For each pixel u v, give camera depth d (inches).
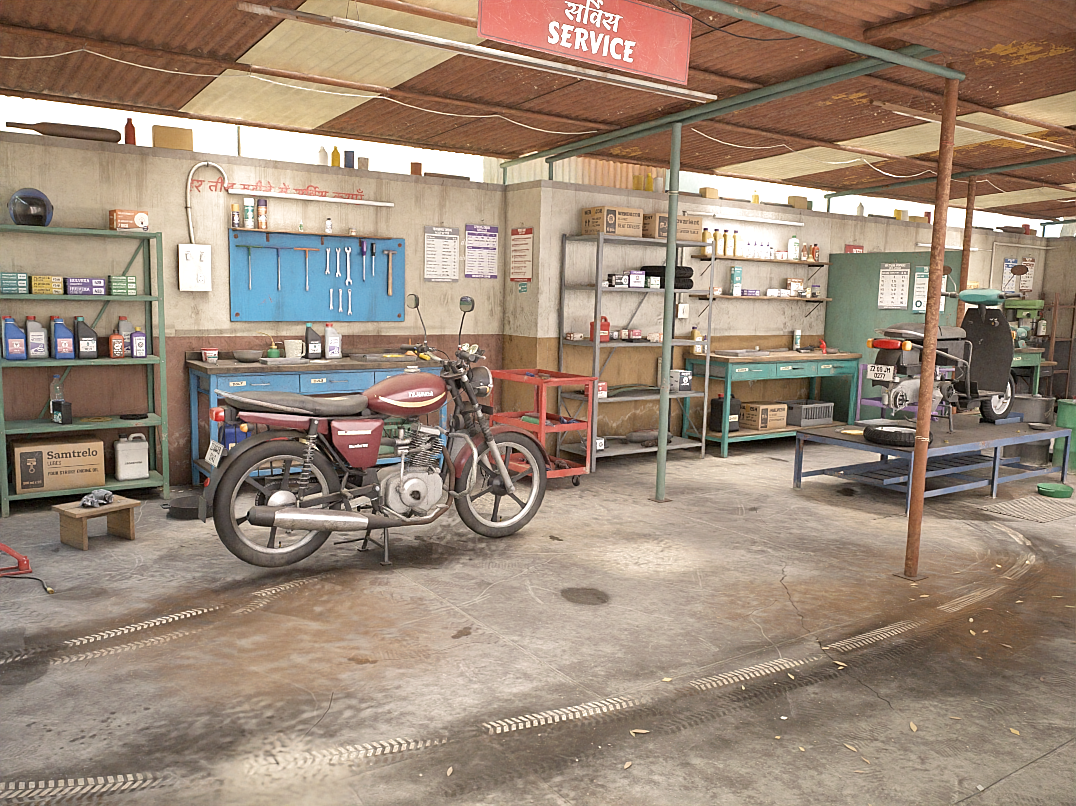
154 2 149.35
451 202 268.59
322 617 142.76
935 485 257.61
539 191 263.98
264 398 154.09
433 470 176.93
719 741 106.38
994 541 198.80
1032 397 297.09
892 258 320.77
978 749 106.09
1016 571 177.36
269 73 183.12
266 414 154.93
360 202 250.79
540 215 264.20
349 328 254.73
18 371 208.70
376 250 255.82
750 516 215.61
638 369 293.81
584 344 262.85
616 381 288.97
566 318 274.27
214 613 143.26
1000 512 225.59
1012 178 315.26
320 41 168.69
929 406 166.51
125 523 182.84
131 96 208.46
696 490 242.74
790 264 330.76
